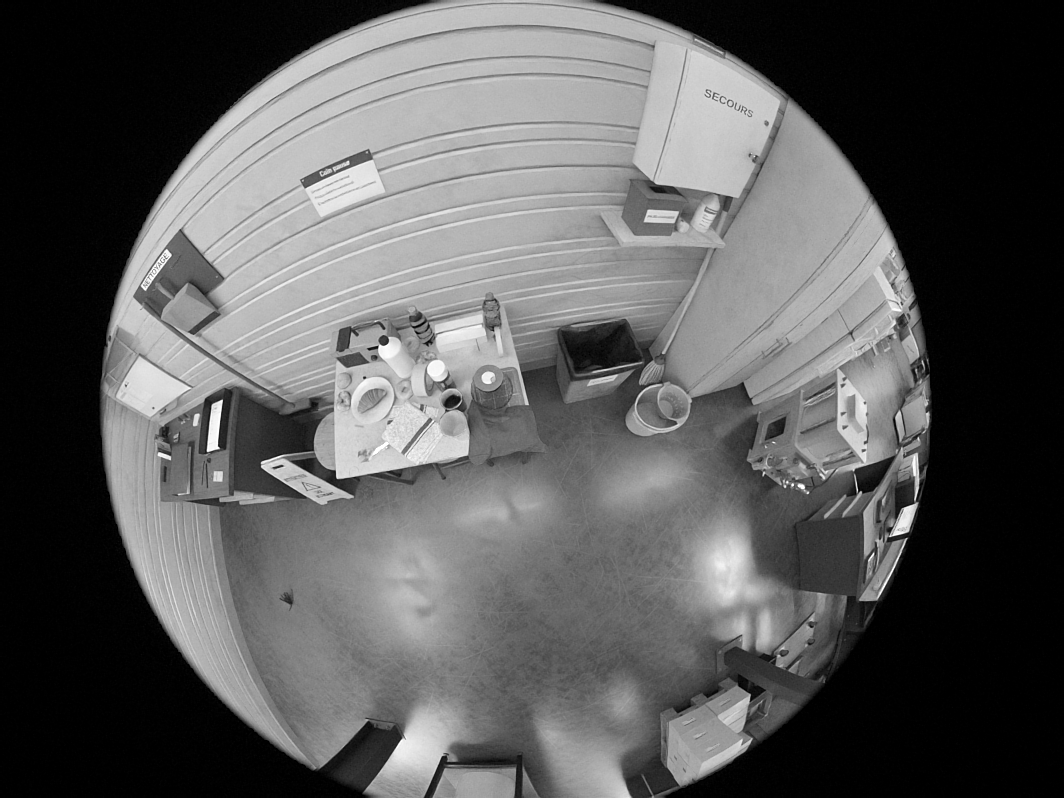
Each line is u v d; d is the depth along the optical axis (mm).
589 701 1189
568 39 254
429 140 505
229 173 305
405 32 176
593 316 1461
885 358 1936
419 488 1696
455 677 1284
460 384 1091
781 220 602
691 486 1637
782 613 1225
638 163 607
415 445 991
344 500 1673
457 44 252
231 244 510
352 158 474
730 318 1086
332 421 1356
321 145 401
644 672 1239
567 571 1514
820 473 1113
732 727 667
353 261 802
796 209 508
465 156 574
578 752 998
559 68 346
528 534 1595
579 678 1263
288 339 1037
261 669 1115
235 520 1594
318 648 1296
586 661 1306
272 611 1362
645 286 1272
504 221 818
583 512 1624
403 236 783
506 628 1406
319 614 1396
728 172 508
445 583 1505
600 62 321
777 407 1535
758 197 652
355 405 1065
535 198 751
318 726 960
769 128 299
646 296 1355
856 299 673
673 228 744
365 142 448
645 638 1331
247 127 217
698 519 1564
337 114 340
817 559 1144
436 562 1548
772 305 813
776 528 1478
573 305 1339
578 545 1562
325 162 453
